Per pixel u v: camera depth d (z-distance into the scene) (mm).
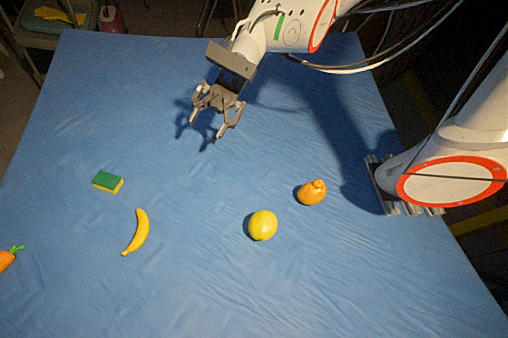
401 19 1742
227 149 759
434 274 578
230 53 496
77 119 806
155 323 516
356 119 813
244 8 2719
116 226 625
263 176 709
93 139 768
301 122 811
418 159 490
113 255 587
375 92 867
